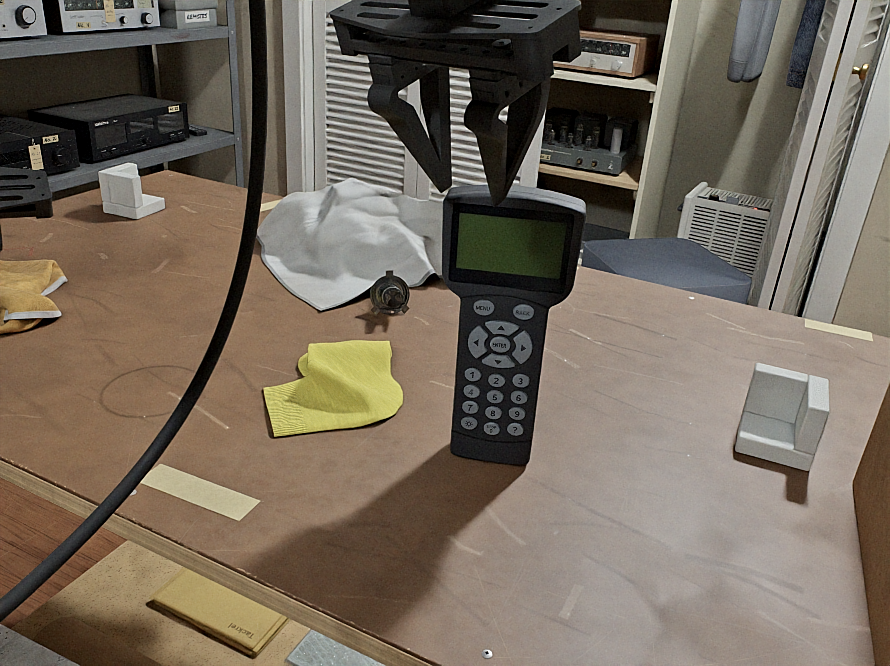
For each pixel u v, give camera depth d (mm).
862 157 2068
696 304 909
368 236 906
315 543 512
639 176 2848
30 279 807
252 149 228
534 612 470
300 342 762
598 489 583
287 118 2876
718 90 2920
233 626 1196
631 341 811
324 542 513
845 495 595
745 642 460
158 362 710
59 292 829
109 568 1308
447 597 477
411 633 450
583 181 3294
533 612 470
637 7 2940
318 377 663
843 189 2118
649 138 2662
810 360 797
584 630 460
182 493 548
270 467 581
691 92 2966
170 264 917
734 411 697
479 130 412
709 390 728
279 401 659
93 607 1232
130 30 2470
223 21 2865
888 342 848
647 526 548
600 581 497
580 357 771
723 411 696
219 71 2960
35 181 734
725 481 602
